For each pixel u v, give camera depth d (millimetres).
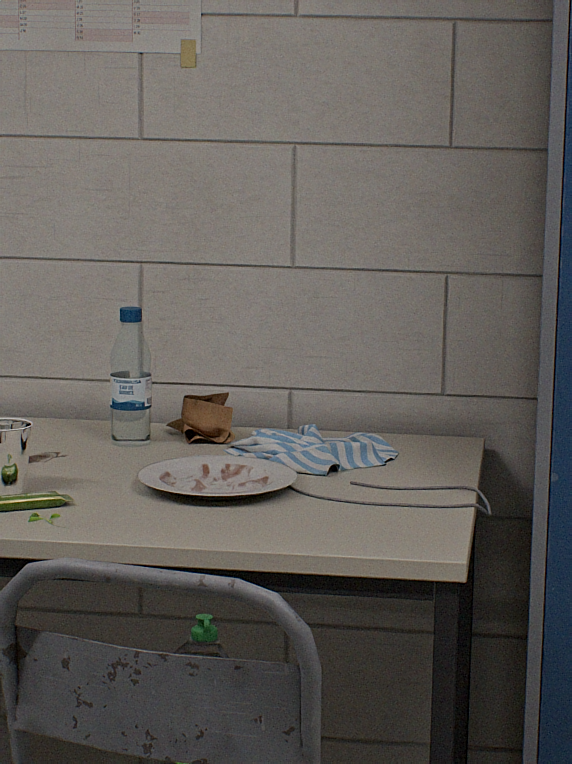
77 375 3240
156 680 2066
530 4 3027
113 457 2979
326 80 3091
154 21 3108
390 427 3187
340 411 3193
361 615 3257
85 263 3203
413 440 3121
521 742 3263
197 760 2072
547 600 2688
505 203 3092
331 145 3114
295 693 2037
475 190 3094
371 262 3139
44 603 3327
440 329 3145
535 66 3045
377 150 3102
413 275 3135
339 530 2603
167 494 2771
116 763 3367
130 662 2073
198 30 3101
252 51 3098
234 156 3134
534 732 2728
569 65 2545
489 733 3267
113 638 3323
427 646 3252
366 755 3304
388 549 2519
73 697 2116
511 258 3108
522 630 3225
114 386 3032
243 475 2862
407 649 3258
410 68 3070
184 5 3097
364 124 3097
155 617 3307
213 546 2520
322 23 3075
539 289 3112
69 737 2128
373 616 3254
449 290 3132
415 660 3260
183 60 3114
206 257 3173
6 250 3214
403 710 3279
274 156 3126
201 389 3217
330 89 3093
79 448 3033
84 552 2534
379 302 3150
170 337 3207
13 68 3154
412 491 2808
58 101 3154
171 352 3211
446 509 2715
